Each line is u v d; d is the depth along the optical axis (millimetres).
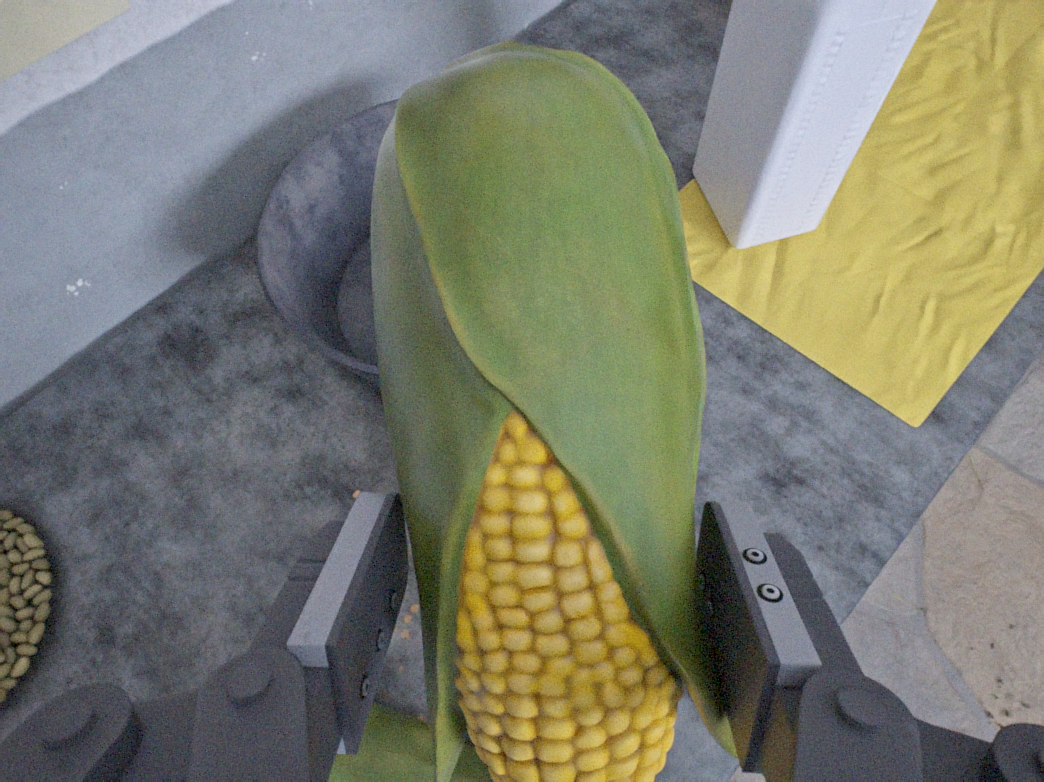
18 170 379
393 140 107
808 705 73
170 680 369
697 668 97
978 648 1069
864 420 413
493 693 98
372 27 494
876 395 419
